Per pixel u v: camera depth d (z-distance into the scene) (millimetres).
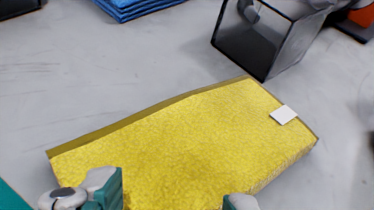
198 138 233
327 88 353
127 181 200
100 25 352
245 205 124
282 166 240
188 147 225
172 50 346
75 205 99
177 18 394
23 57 294
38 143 235
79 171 198
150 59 328
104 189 110
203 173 213
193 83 315
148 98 289
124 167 206
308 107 324
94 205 98
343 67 390
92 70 300
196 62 340
